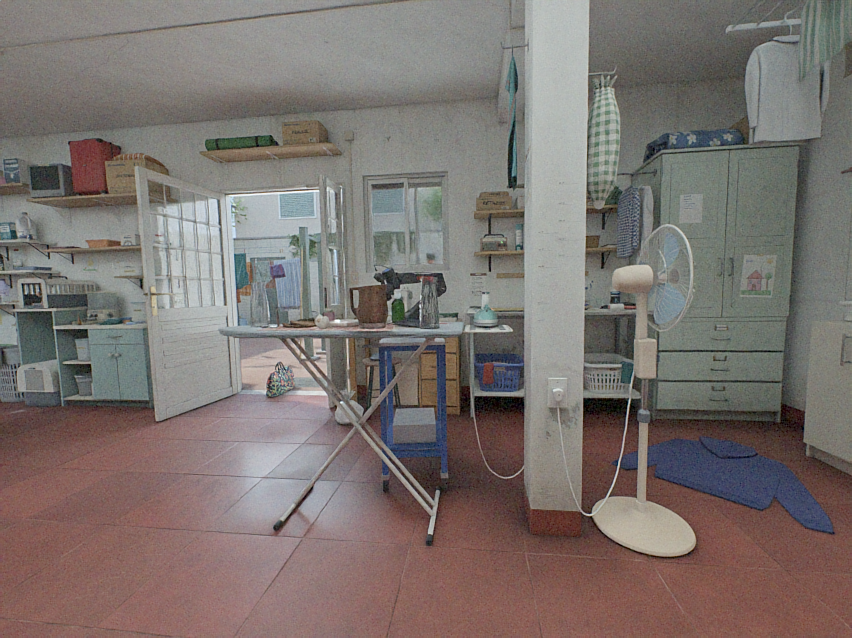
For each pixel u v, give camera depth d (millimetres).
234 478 1993
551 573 1283
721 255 2586
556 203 1367
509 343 3333
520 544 1432
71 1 2062
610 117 1353
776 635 1040
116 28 2275
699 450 2197
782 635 1040
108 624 1116
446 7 2158
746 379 2635
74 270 3815
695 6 2187
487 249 3131
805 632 1047
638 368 1456
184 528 1571
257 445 2425
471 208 3272
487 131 3200
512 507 1677
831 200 2357
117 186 3356
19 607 1184
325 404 3296
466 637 1052
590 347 3250
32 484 1970
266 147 3207
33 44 2396
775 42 1735
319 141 3167
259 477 2001
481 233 3280
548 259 1388
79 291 3829
